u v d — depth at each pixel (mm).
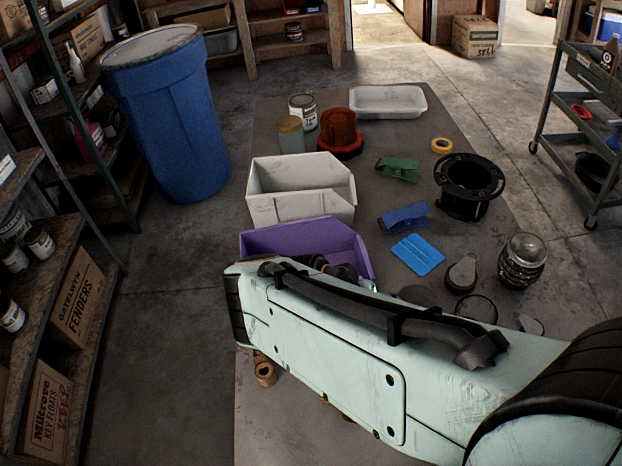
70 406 1265
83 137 1633
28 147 1955
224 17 3099
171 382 1480
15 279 1305
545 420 58
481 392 83
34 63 1972
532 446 58
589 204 1788
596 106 1875
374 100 1317
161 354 1580
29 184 1959
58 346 1461
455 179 930
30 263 1367
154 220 2223
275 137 1202
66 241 1444
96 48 2119
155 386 1467
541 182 2160
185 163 2068
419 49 3788
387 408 117
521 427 62
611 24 3198
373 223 900
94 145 1698
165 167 2062
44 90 1602
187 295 1809
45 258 1366
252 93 3304
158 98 1754
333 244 821
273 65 3740
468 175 917
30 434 961
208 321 1696
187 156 2045
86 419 1340
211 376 1497
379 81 3257
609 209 1939
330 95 1376
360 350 128
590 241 1791
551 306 686
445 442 95
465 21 3398
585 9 3542
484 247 816
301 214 871
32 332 1115
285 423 588
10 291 1259
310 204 849
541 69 3372
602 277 1619
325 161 933
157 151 1979
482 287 743
